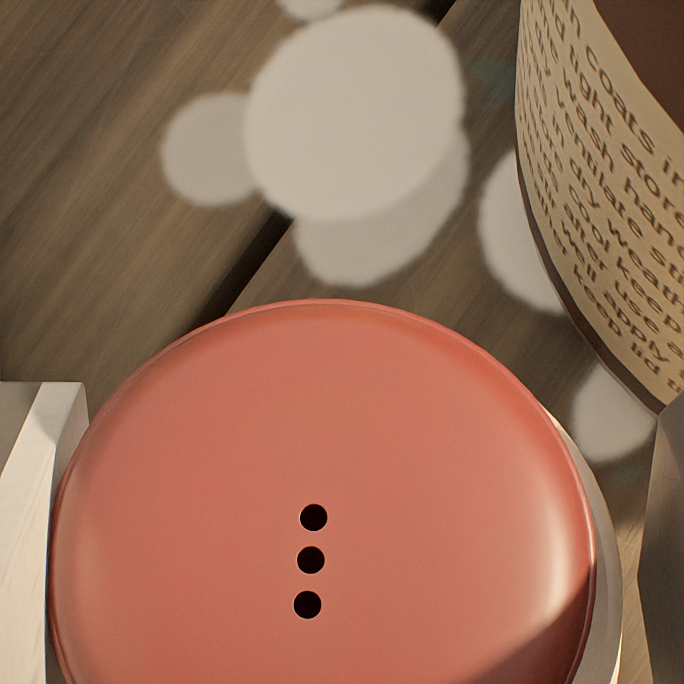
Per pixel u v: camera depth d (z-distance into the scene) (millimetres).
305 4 231
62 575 106
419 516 103
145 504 105
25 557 101
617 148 148
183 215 225
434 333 108
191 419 106
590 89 147
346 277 222
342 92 227
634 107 136
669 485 115
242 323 109
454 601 102
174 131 228
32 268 225
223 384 107
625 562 210
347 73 228
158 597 103
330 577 103
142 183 227
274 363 107
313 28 230
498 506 103
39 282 225
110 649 104
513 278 219
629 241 164
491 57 227
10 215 227
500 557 103
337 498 104
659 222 150
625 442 213
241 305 222
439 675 101
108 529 105
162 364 109
